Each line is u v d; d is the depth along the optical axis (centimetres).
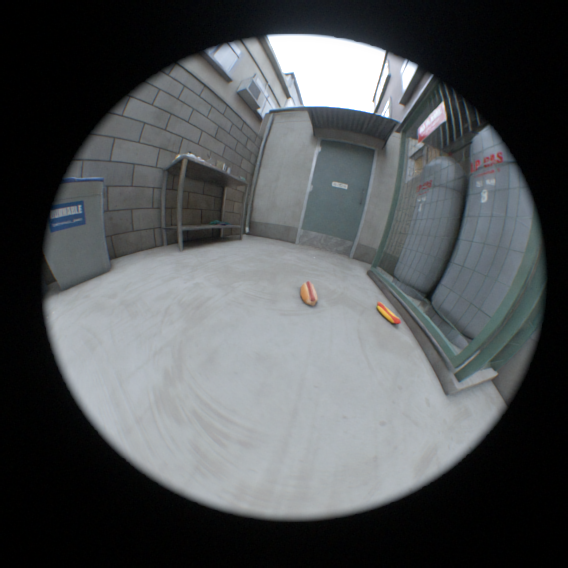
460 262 23.4
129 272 32.1
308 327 35.1
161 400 7.3
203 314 29.9
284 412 13.2
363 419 11.4
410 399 12.7
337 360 25.2
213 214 129.9
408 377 18.4
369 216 149.8
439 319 30.9
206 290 40.5
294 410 13.7
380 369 22.2
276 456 5.8
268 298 45.2
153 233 66.0
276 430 10.0
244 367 20.1
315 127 104.1
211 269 57.2
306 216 176.3
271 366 21.8
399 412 10.7
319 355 26.3
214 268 59.0
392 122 45.9
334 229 173.2
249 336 27.9
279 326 33.5
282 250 128.9
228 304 37.0
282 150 135.5
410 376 18.6
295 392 17.1
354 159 117.8
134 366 8.7
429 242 47.2
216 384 14.9
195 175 73.0
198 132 48.3
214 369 17.5
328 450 6.8
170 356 15.5
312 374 21.3
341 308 47.6
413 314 41.7
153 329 18.4
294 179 155.3
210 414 9.5
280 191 168.7
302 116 95.7
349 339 32.3
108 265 23.9
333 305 48.8
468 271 19.3
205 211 116.0
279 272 70.7
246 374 18.7
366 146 100.7
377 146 95.3
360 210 150.3
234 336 26.7
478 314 13.8
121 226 35.2
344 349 28.6
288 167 148.1
